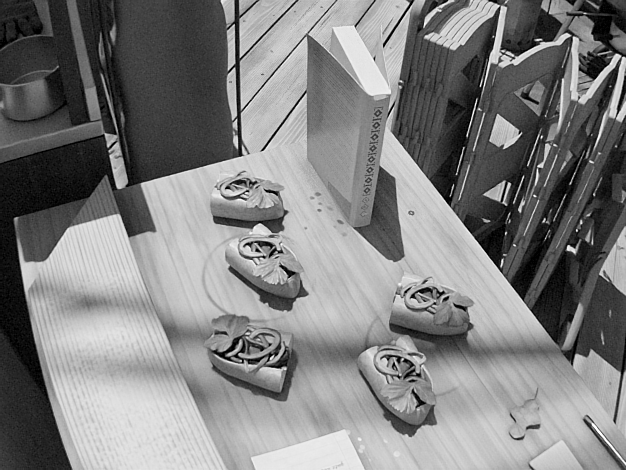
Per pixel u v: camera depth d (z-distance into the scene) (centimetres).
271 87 239.0
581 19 308.3
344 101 79.8
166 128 180.0
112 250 76.8
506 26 258.0
